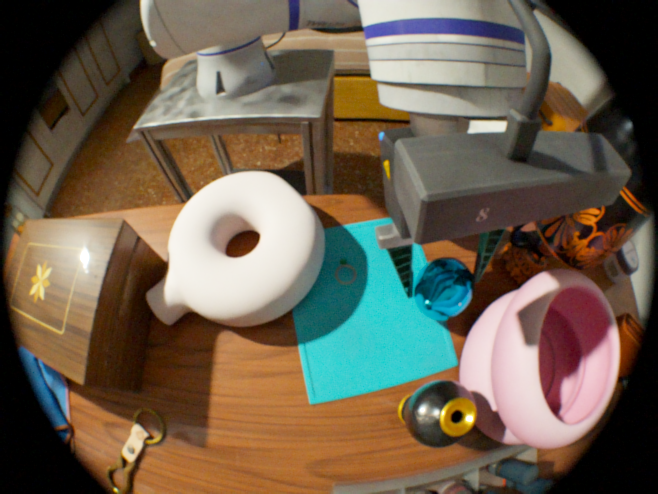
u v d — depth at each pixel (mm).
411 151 91
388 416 232
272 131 572
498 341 183
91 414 211
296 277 239
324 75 603
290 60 645
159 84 1929
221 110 547
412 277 241
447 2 85
